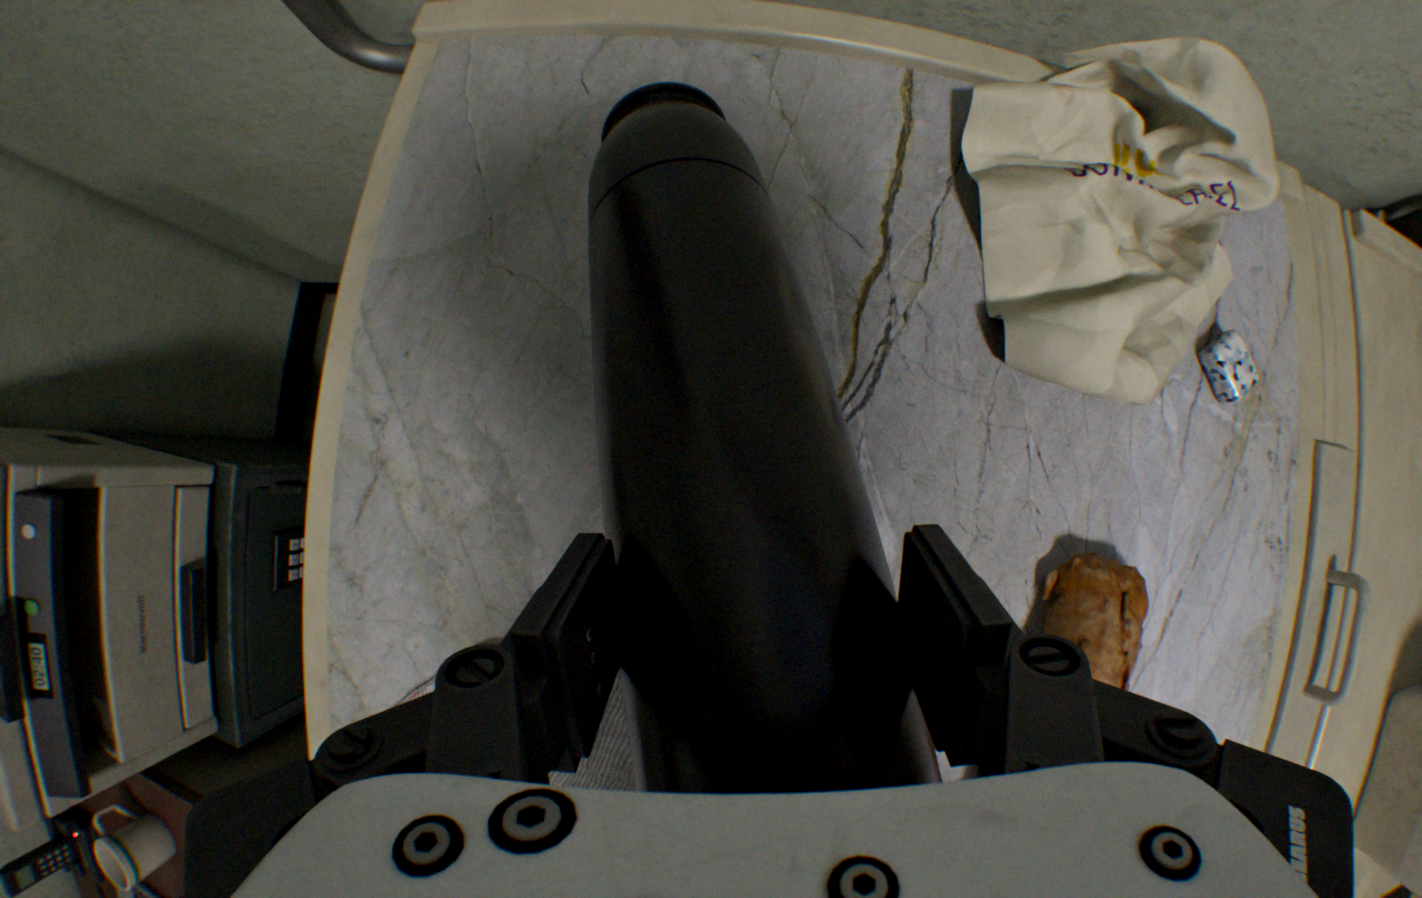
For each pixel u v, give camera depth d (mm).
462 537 236
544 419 239
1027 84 218
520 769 53
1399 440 247
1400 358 250
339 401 239
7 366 428
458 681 70
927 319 243
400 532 235
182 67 315
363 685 231
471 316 240
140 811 436
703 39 249
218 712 573
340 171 567
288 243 840
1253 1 187
